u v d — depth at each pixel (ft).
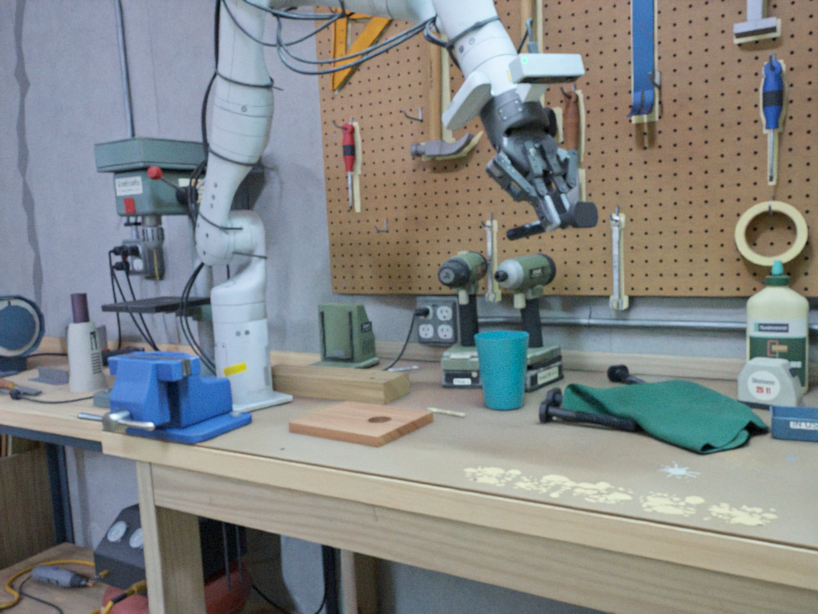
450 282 3.916
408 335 4.803
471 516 2.665
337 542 3.174
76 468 7.651
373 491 2.888
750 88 3.854
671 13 4.007
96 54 6.638
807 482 2.555
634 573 2.488
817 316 3.899
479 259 4.398
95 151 4.888
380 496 2.873
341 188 5.316
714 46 3.917
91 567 7.195
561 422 3.441
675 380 3.653
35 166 7.337
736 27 3.744
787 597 2.244
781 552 2.129
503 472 2.800
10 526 7.558
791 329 3.668
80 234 7.106
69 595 6.655
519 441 3.182
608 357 4.447
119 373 3.439
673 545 2.291
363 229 5.262
